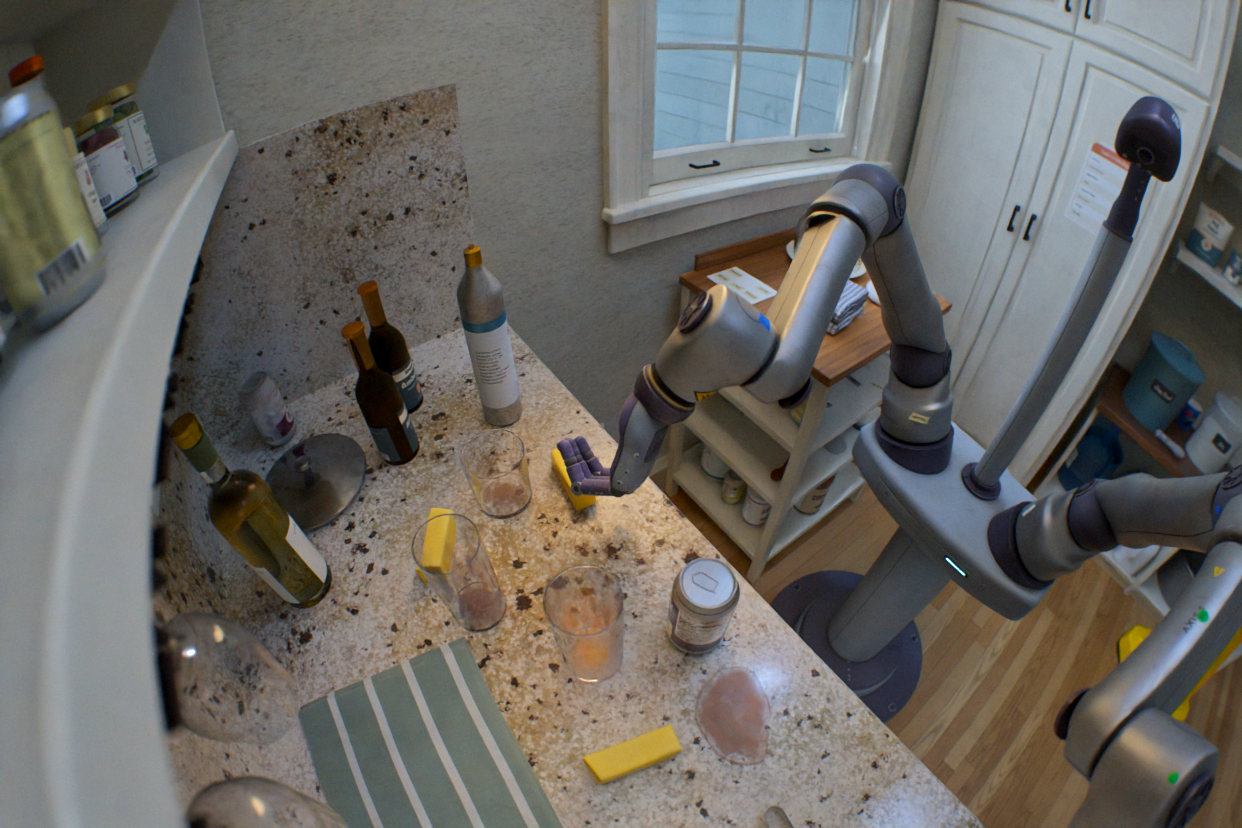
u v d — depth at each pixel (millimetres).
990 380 1608
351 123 607
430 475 708
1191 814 110
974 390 1689
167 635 102
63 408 98
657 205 1032
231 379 709
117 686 61
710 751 456
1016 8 890
